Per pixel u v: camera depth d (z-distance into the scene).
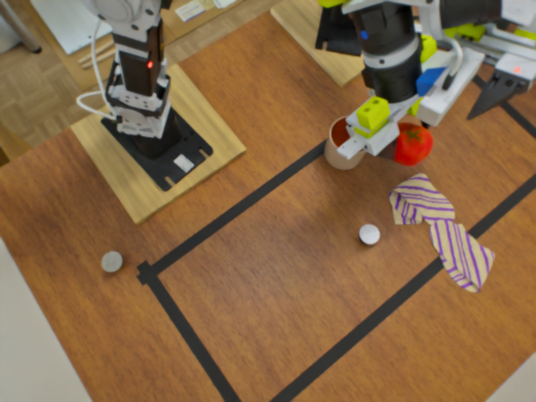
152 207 0.689
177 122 0.686
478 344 0.642
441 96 0.372
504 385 0.618
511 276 0.679
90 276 0.664
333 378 0.621
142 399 0.605
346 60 0.798
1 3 1.394
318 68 0.810
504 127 0.774
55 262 0.670
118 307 0.649
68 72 1.621
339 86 0.797
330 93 0.791
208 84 0.792
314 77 0.803
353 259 0.683
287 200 0.715
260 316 0.649
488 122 0.777
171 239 0.687
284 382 0.617
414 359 0.632
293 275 0.672
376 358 0.632
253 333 0.640
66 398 0.547
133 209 0.687
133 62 0.455
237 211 0.706
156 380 0.614
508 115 0.783
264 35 0.834
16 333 0.540
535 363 0.612
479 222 0.709
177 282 0.664
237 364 0.624
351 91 0.794
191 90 0.767
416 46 0.384
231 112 0.772
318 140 0.756
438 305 0.661
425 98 0.374
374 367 0.627
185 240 0.687
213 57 0.813
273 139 0.755
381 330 0.646
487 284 0.674
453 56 0.431
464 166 0.745
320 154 0.746
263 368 0.623
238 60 0.812
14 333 0.536
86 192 0.712
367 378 0.622
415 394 0.616
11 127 1.534
